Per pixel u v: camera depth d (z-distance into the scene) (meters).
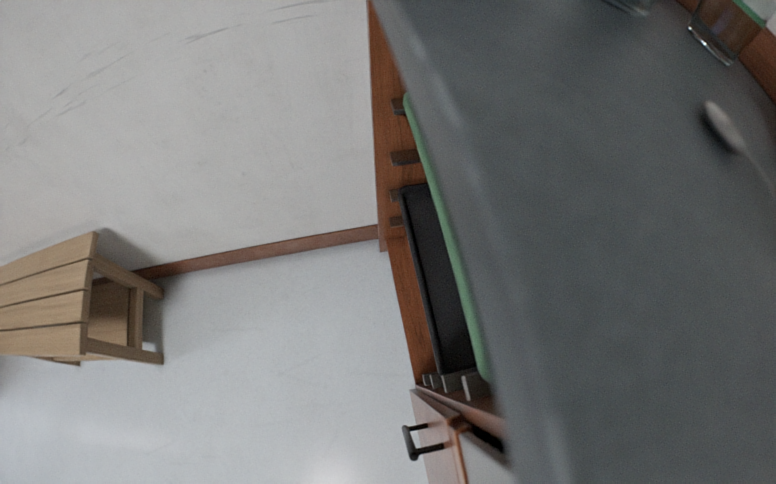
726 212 0.073
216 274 1.012
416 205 0.694
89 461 0.667
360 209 0.883
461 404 0.293
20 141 0.292
